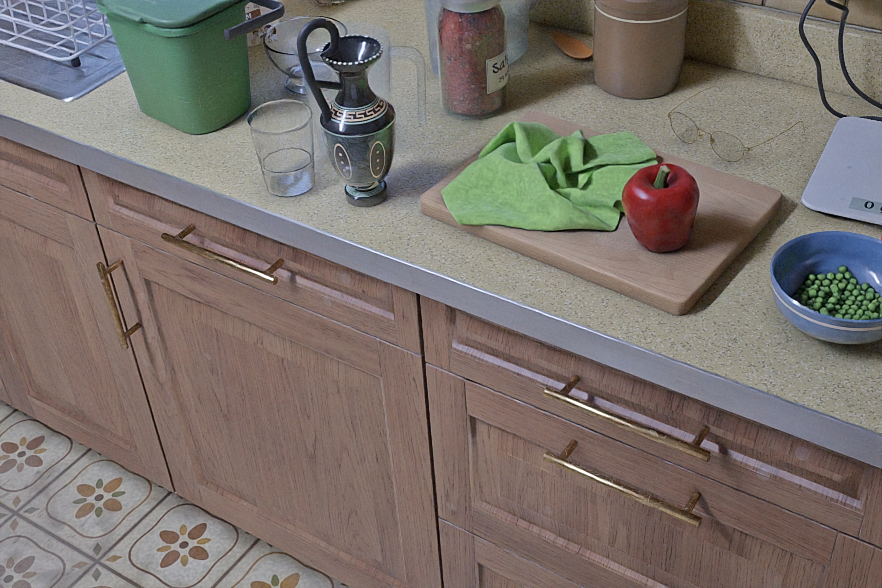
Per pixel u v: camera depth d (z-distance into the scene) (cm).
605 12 153.8
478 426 151.7
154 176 152.6
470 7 147.5
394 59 172.4
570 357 134.1
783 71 160.4
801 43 156.6
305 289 154.8
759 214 133.7
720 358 118.6
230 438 190.6
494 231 134.5
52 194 178.3
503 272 131.5
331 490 181.6
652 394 129.6
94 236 178.2
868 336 114.0
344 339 156.3
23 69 175.9
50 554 219.6
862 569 125.8
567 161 139.7
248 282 161.6
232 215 147.6
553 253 130.4
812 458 121.3
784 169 144.4
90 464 237.1
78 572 215.9
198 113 156.0
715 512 134.0
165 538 221.1
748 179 143.2
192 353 181.9
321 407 169.5
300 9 187.4
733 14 159.8
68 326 200.9
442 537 170.7
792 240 122.9
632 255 129.0
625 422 127.7
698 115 155.5
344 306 152.1
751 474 127.2
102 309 190.1
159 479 215.1
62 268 190.2
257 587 211.1
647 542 144.4
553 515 152.3
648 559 146.2
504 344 138.5
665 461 134.0
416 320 145.1
